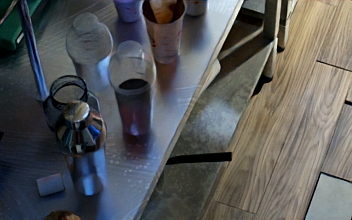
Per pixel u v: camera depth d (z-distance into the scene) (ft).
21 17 5.590
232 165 9.044
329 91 9.671
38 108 6.230
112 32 6.670
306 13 10.298
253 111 9.448
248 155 9.126
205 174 8.149
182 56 6.584
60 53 6.522
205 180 8.112
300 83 9.706
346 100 9.621
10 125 6.133
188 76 6.481
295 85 9.686
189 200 7.982
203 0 6.690
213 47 6.654
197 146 8.318
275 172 9.030
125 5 6.527
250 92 8.722
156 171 6.004
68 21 6.702
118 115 6.242
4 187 5.852
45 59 6.481
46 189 5.770
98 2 6.831
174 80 6.452
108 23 6.718
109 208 5.816
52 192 5.800
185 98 6.366
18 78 6.367
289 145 9.231
